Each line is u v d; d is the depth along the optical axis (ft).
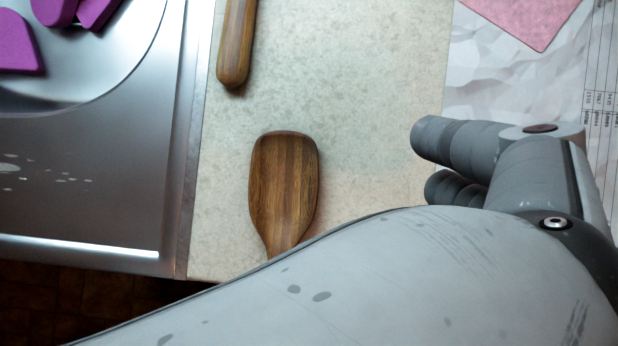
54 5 1.736
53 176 1.360
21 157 1.364
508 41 1.283
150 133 1.346
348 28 1.306
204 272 1.327
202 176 1.326
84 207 1.356
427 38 1.296
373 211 1.305
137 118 1.348
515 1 1.275
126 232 1.350
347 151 1.307
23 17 1.872
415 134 0.472
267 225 1.286
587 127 1.274
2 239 1.358
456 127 0.414
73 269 4.206
